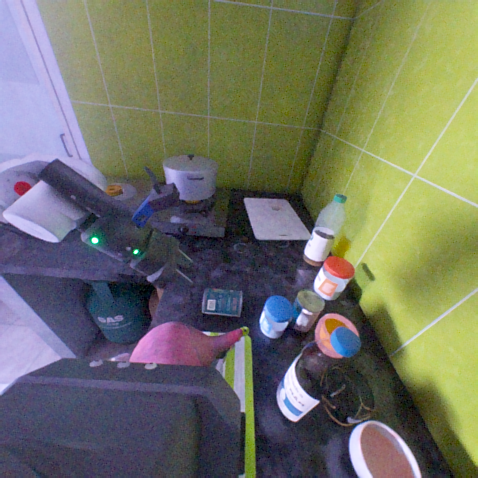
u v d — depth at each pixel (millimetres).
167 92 954
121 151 1123
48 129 1136
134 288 1043
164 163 757
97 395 83
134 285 1052
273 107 982
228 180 1213
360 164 674
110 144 1102
